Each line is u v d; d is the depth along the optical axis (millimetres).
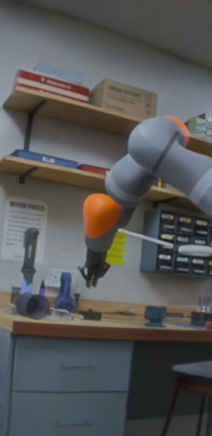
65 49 2312
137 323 1863
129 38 2501
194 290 2576
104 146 2377
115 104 2159
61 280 1985
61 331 1495
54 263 2210
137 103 2212
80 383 1536
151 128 1246
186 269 2349
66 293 1846
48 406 1477
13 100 2043
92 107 2080
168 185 2543
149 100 2242
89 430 1537
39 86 2050
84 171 2039
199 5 2107
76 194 2287
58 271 2184
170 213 2401
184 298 2541
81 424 1487
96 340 1575
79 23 2361
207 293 2617
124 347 1623
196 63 2713
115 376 1598
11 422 1414
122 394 1606
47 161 1997
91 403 1549
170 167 1227
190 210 2600
